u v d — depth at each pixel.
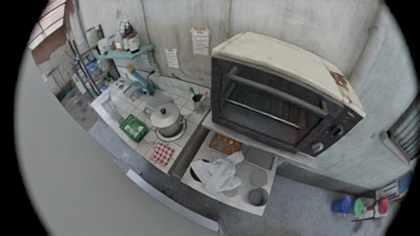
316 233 0.754
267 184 0.707
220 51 0.241
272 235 0.879
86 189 0.128
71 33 1.107
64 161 0.115
